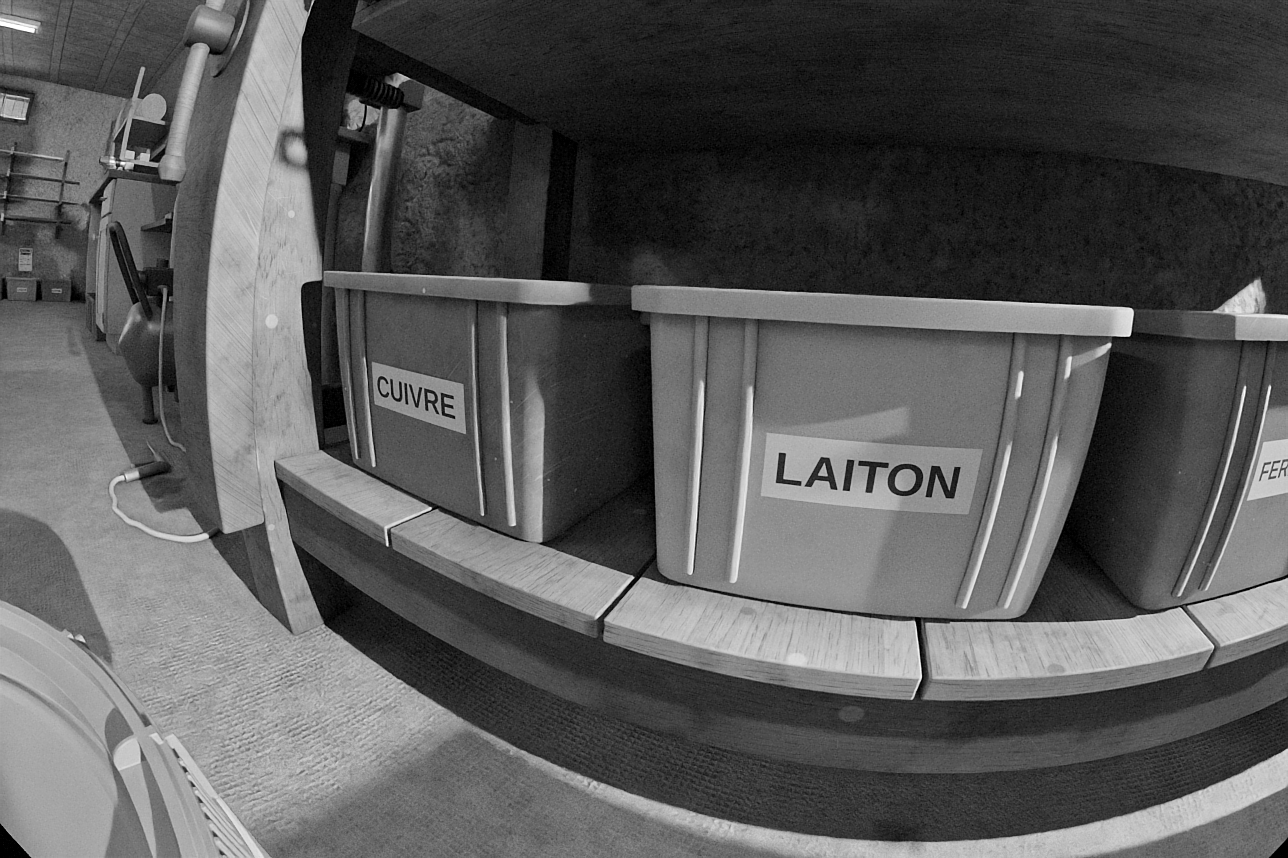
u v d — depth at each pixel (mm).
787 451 255
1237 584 124
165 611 308
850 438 243
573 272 989
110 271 1311
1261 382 134
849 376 242
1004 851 123
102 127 2928
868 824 200
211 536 497
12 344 974
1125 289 587
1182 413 170
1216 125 312
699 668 220
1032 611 205
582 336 345
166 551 416
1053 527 196
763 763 291
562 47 442
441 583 301
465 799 227
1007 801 175
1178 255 540
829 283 802
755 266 849
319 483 364
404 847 161
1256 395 136
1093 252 618
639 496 432
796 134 667
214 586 396
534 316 312
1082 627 173
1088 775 158
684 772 284
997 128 524
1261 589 109
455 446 349
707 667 218
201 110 358
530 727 329
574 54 458
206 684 242
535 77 515
